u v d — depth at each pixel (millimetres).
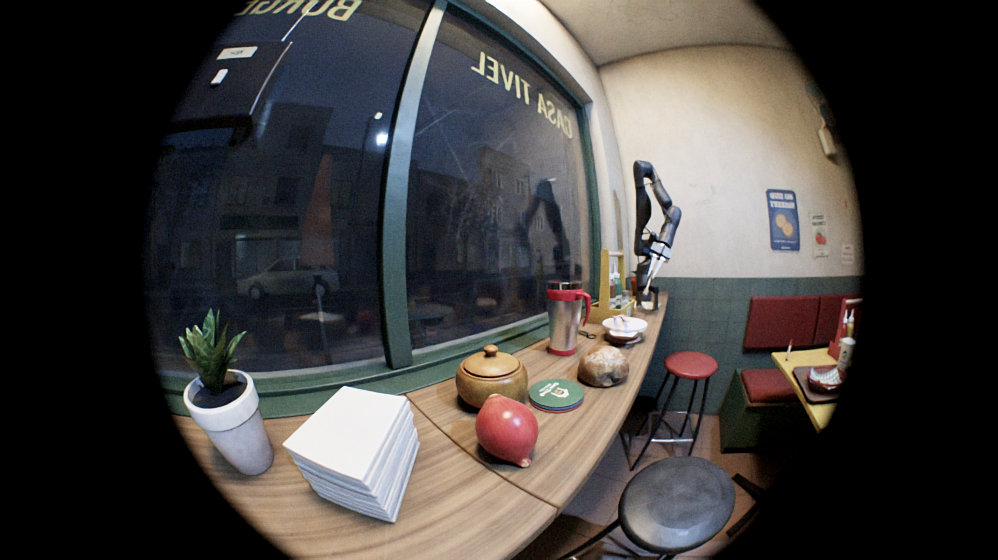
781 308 585
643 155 1335
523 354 523
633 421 1161
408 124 407
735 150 808
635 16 729
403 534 72
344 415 148
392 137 386
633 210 1437
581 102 1152
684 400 1070
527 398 330
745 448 390
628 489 257
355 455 103
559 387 346
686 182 1132
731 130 791
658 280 1320
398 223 409
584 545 215
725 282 962
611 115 1462
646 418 962
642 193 959
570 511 548
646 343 502
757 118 584
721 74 680
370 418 156
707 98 856
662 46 929
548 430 243
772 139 536
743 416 479
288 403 198
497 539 81
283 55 141
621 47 1122
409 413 199
